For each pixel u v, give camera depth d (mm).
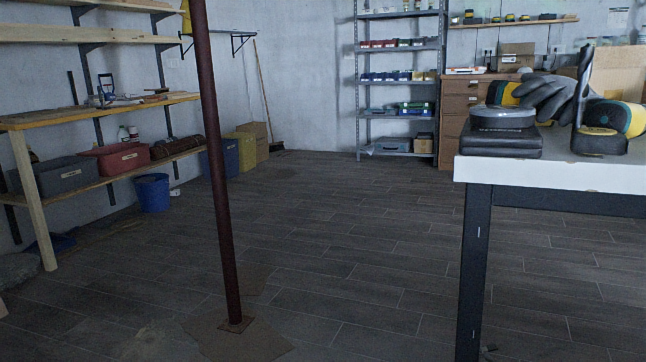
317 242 2576
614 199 565
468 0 3975
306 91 4879
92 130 3020
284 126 5129
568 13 3523
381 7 4294
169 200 3288
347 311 1873
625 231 2546
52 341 1749
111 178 2698
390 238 2589
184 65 3848
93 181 2606
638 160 551
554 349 1583
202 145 3616
